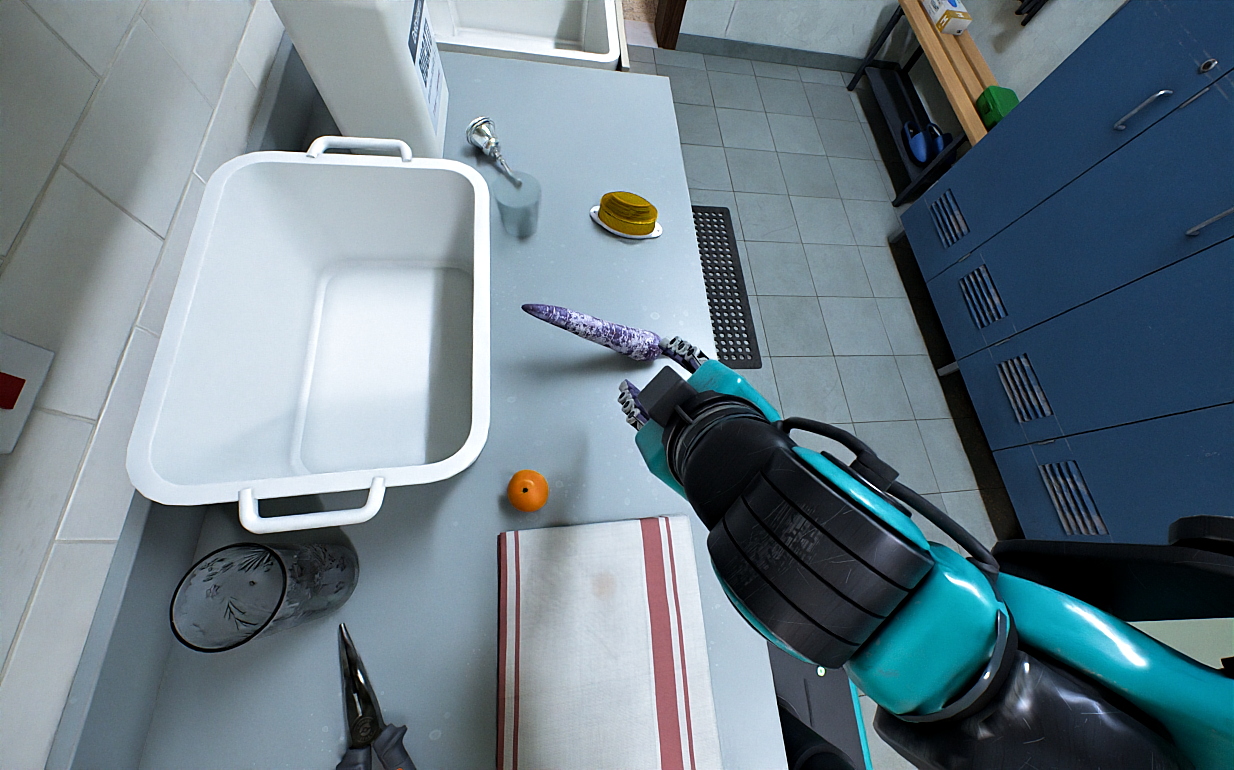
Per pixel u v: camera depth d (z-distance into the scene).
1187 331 1.081
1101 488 1.259
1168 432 1.119
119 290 0.394
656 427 0.279
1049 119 1.369
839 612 0.140
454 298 0.600
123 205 0.399
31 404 0.316
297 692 0.420
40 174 0.335
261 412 0.453
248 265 0.455
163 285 0.439
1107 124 1.227
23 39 0.326
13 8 0.320
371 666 0.437
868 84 2.557
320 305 0.563
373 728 0.407
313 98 0.690
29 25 0.330
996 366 1.548
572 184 0.718
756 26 2.293
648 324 0.642
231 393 0.419
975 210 1.614
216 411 0.400
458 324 0.587
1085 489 1.299
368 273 0.592
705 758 0.449
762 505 0.159
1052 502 1.385
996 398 1.553
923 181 2.033
